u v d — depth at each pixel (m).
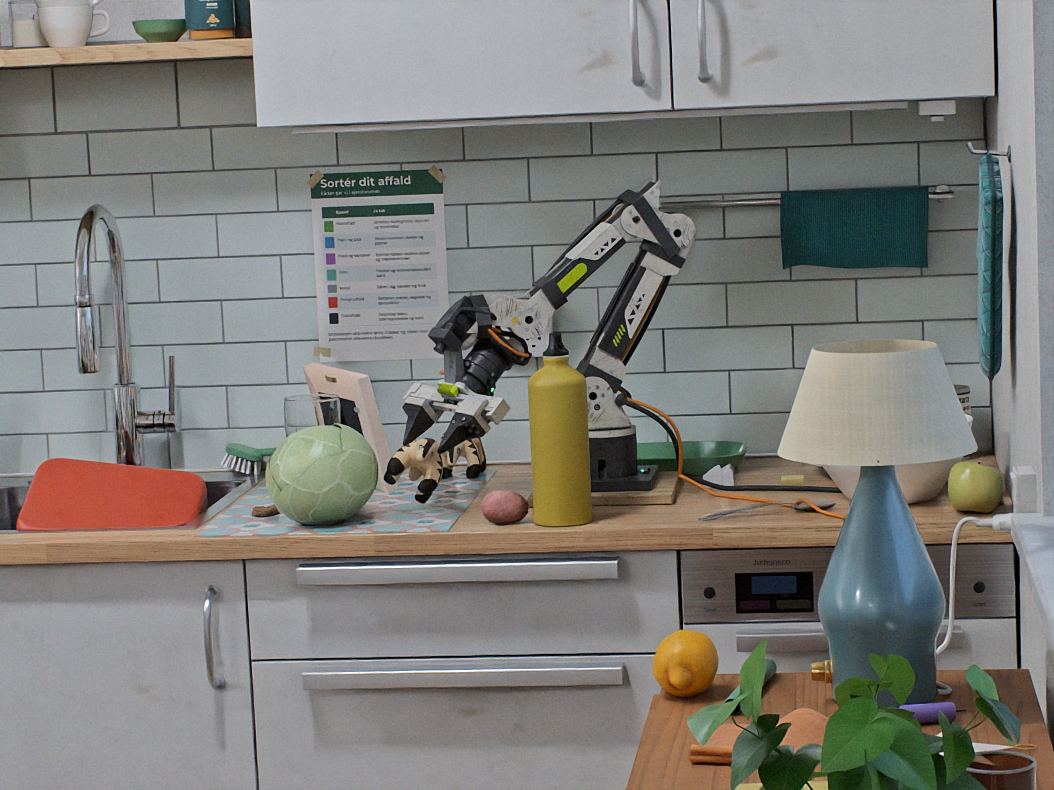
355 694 3.610
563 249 4.069
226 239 4.130
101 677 3.650
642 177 4.040
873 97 3.646
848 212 3.949
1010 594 3.484
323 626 3.603
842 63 3.645
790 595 3.517
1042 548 2.830
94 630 3.642
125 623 3.636
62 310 4.177
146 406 4.182
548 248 4.072
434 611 3.582
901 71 3.637
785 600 3.519
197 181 4.123
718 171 4.025
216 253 4.135
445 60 3.709
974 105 3.967
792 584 3.515
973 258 3.998
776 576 3.516
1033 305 3.071
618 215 3.746
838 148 3.999
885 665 2.109
